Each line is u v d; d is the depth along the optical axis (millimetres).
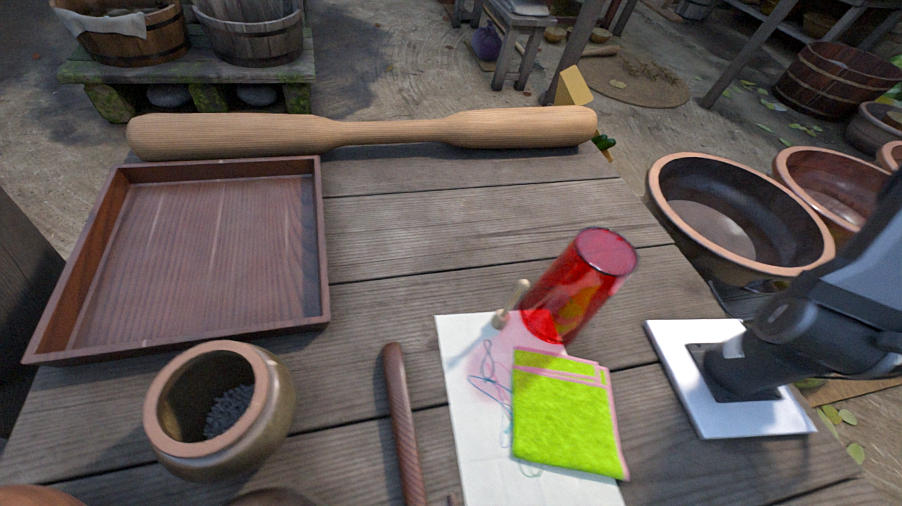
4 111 1549
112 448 352
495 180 667
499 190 651
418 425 394
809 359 367
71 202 1282
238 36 1406
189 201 547
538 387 424
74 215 1248
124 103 1519
